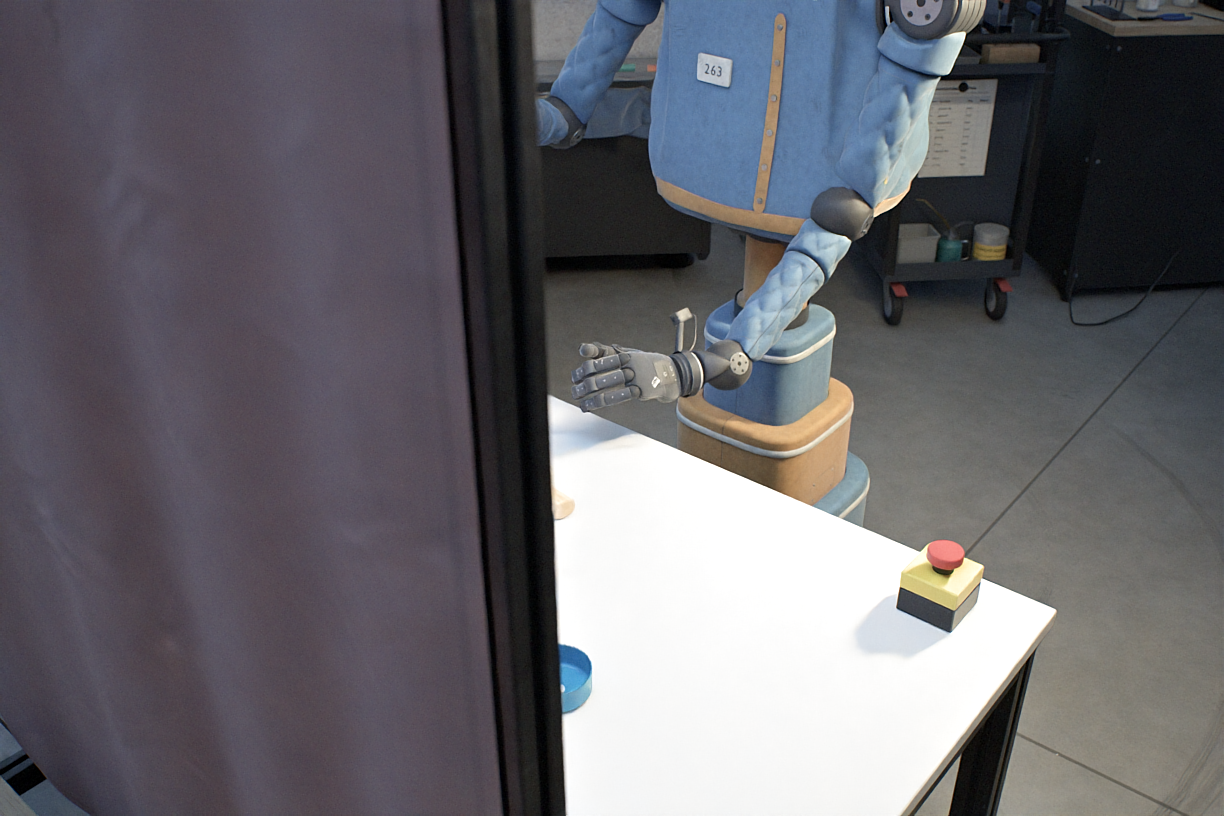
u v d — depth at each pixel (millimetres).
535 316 433
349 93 388
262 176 458
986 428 3175
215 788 811
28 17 536
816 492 2080
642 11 1875
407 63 366
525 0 378
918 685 1213
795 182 1729
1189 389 3351
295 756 660
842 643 1270
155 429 625
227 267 499
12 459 807
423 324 414
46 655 952
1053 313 3788
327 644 587
